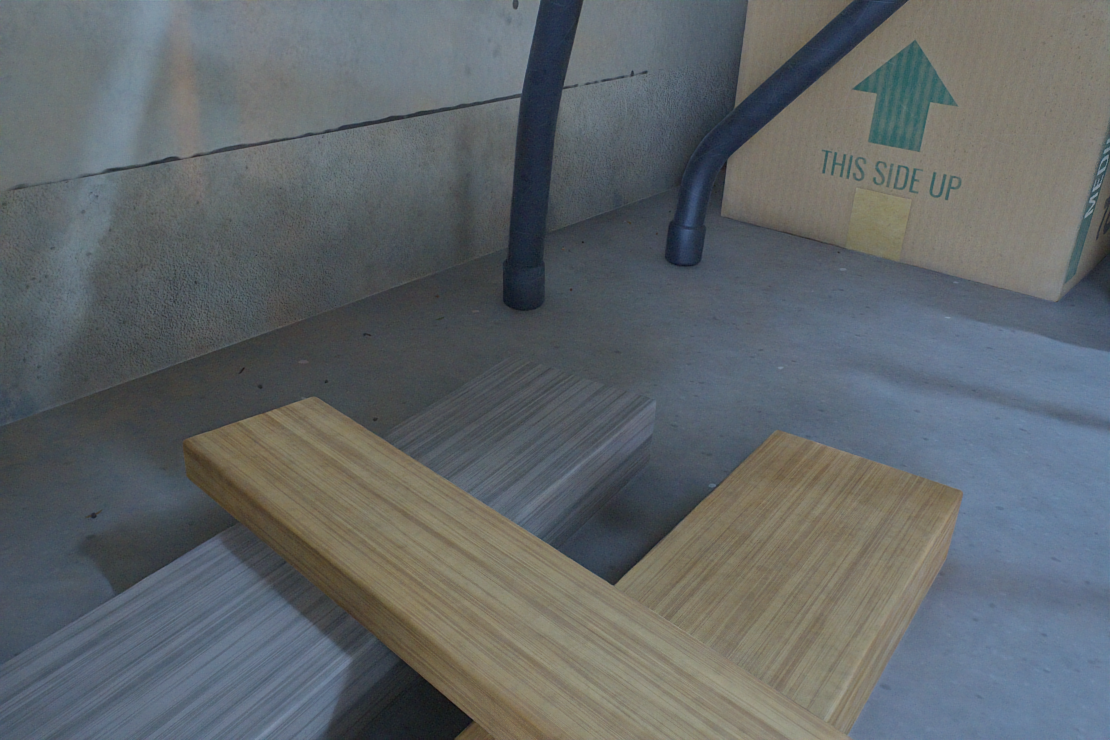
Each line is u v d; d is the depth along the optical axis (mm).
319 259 667
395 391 584
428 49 689
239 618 343
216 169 582
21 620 392
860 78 816
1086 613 432
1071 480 533
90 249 535
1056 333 720
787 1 835
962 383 635
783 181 887
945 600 434
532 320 691
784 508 423
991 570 456
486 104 754
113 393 564
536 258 686
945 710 375
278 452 406
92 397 558
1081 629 422
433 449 452
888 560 393
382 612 328
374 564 343
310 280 666
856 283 794
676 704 291
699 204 783
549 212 862
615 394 511
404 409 565
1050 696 385
